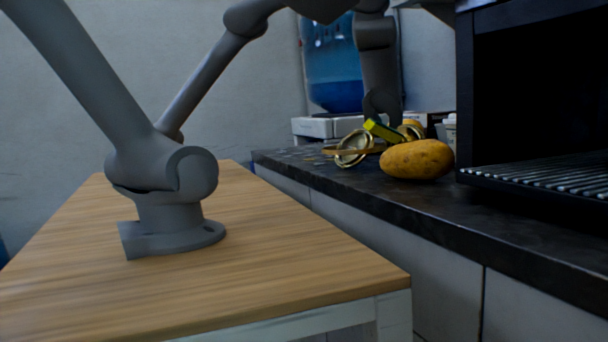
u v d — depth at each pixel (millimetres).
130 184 438
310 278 343
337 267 361
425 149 549
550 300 307
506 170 437
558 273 292
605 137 548
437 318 456
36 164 1991
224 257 404
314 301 315
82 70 352
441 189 526
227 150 2292
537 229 357
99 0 1896
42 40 332
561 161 472
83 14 1889
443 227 406
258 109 2290
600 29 513
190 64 2111
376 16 712
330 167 753
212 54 785
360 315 335
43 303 327
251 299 314
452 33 1199
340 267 361
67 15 334
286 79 2299
